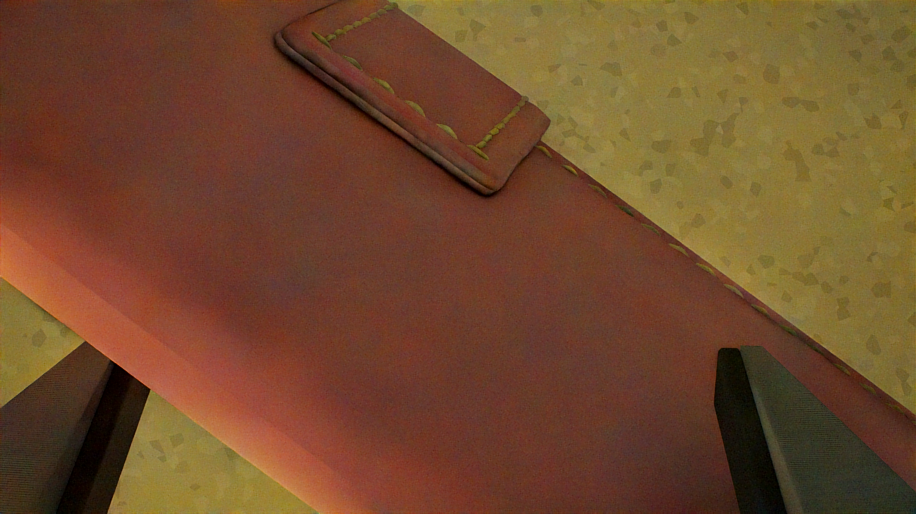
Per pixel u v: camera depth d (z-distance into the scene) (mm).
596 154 513
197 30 182
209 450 468
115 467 147
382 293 153
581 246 198
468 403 145
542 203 204
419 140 191
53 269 137
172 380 137
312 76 192
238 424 137
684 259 220
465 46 529
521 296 172
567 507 140
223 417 137
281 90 182
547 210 202
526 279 178
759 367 158
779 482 140
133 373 140
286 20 204
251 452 138
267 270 144
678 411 171
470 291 165
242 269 141
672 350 186
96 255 137
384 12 222
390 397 139
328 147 176
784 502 138
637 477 152
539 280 180
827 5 540
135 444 468
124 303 136
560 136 516
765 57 531
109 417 147
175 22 180
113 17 170
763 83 526
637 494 149
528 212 197
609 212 218
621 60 528
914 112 523
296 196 160
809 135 518
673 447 162
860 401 214
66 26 161
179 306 137
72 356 155
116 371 155
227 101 169
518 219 193
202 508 461
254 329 137
